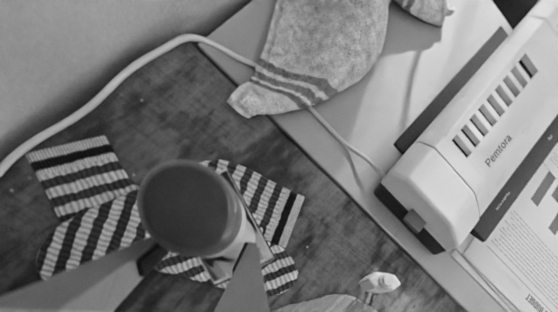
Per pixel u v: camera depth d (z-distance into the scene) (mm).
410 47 375
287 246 305
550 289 432
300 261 309
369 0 312
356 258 328
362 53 326
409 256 375
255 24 318
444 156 302
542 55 345
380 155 360
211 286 283
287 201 302
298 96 305
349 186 347
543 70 345
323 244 317
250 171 292
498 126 323
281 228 300
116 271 94
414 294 349
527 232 420
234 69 311
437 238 336
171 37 297
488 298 406
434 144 300
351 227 327
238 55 306
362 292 329
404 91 371
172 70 276
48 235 244
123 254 105
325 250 317
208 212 106
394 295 341
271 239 295
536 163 391
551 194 435
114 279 93
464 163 309
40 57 223
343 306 320
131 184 261
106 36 249
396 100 368
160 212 102
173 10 279
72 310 76
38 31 212
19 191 241
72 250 246
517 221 415
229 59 309
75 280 84
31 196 243
